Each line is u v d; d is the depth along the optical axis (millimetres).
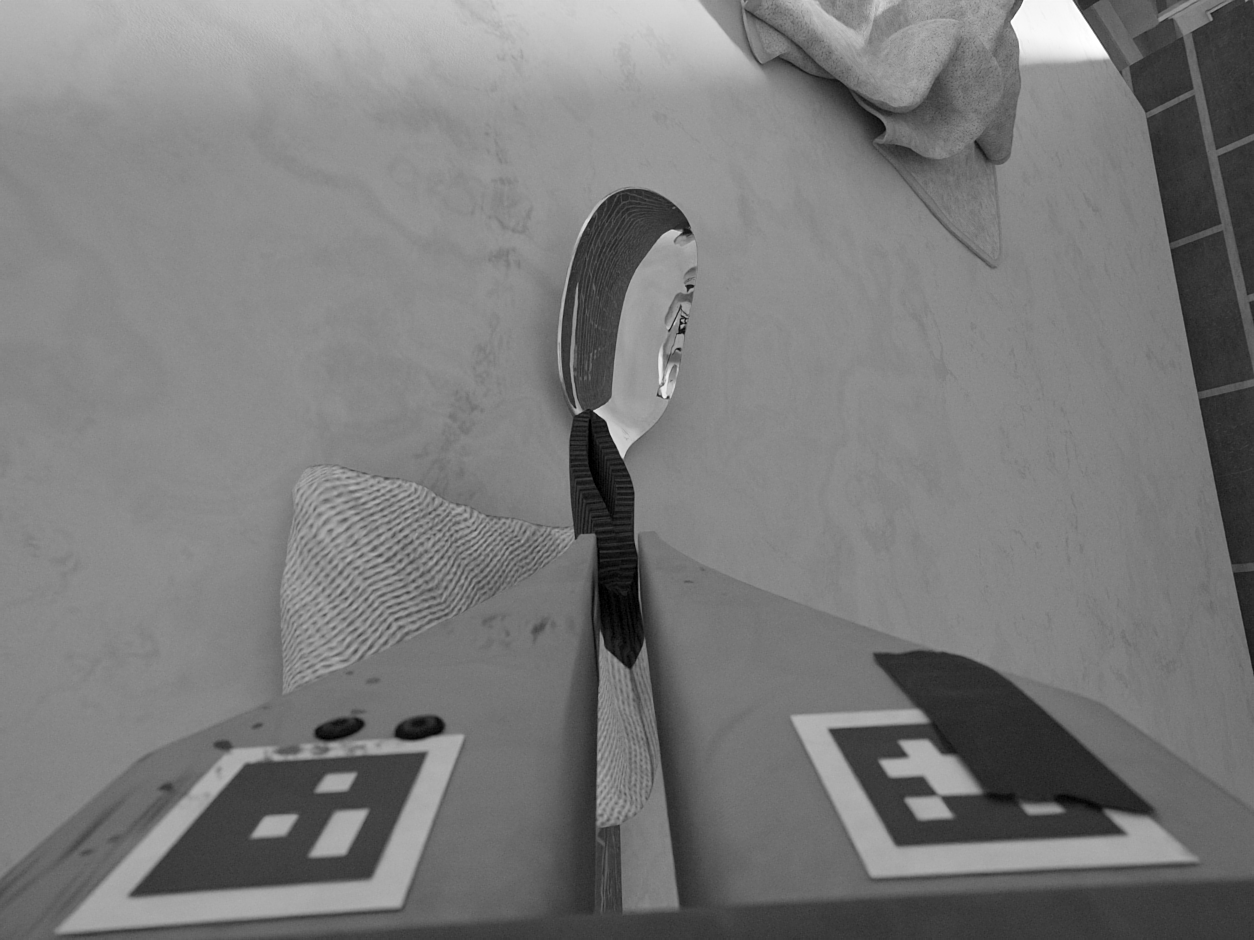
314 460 184
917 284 423
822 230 367
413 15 232
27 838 137
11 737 139
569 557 127
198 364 172
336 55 211
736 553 278
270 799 50
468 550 187
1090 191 694
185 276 174
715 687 66
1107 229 706
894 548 350
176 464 165
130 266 167
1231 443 811
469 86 240
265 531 173
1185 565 646
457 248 224
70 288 159
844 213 384
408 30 229
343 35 214
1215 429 825
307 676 155
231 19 194
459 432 212
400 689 68
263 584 171
